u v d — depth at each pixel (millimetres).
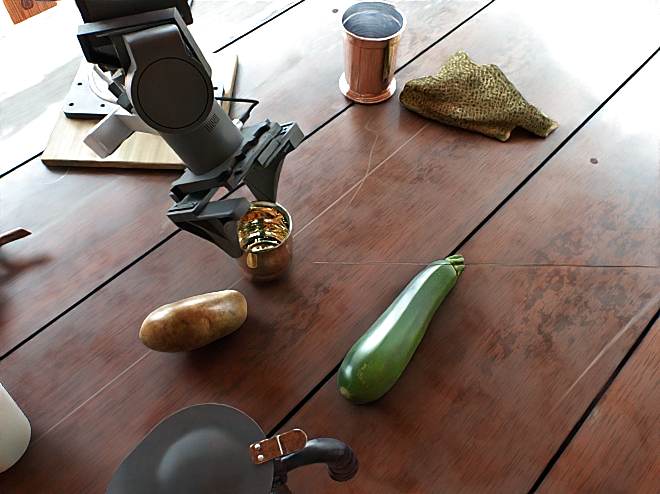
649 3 936
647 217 691
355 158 739
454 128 772
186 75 409
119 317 607
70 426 542
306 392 563
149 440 335
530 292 631
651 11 924
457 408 557
